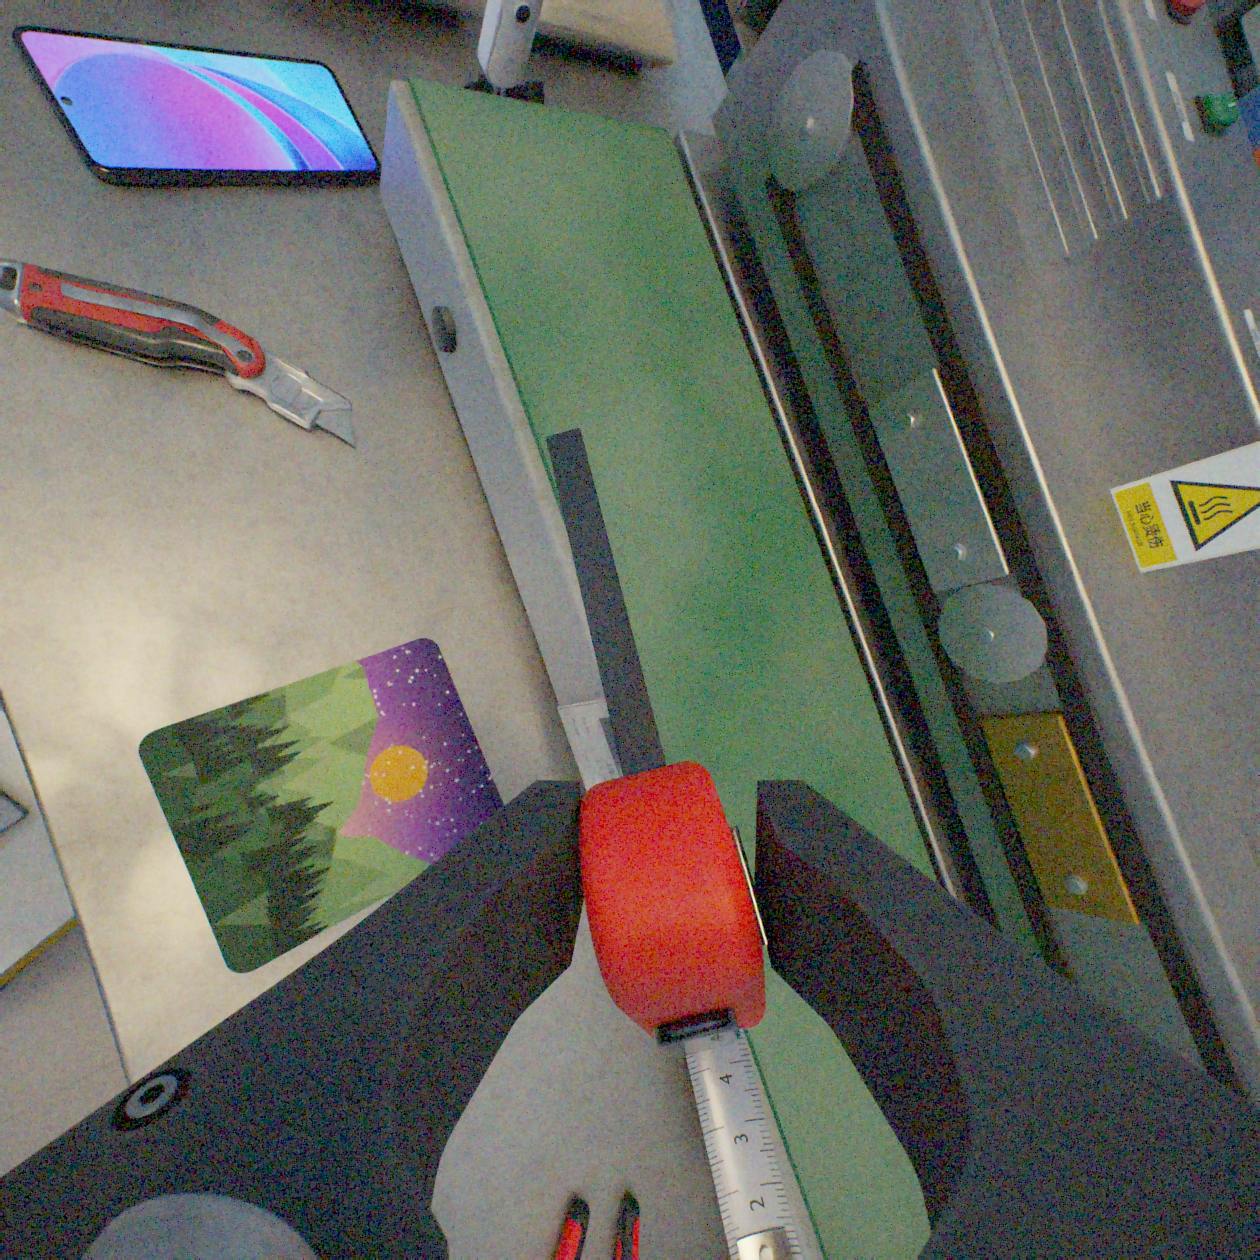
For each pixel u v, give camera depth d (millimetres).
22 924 455
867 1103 348
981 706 358
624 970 89
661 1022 102
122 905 284
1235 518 296
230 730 313
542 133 361
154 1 365
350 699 343
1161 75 289
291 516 348
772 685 370
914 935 74
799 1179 319
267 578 336
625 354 361
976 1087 56
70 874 278
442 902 82
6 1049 762
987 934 74
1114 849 318
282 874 312
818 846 93
